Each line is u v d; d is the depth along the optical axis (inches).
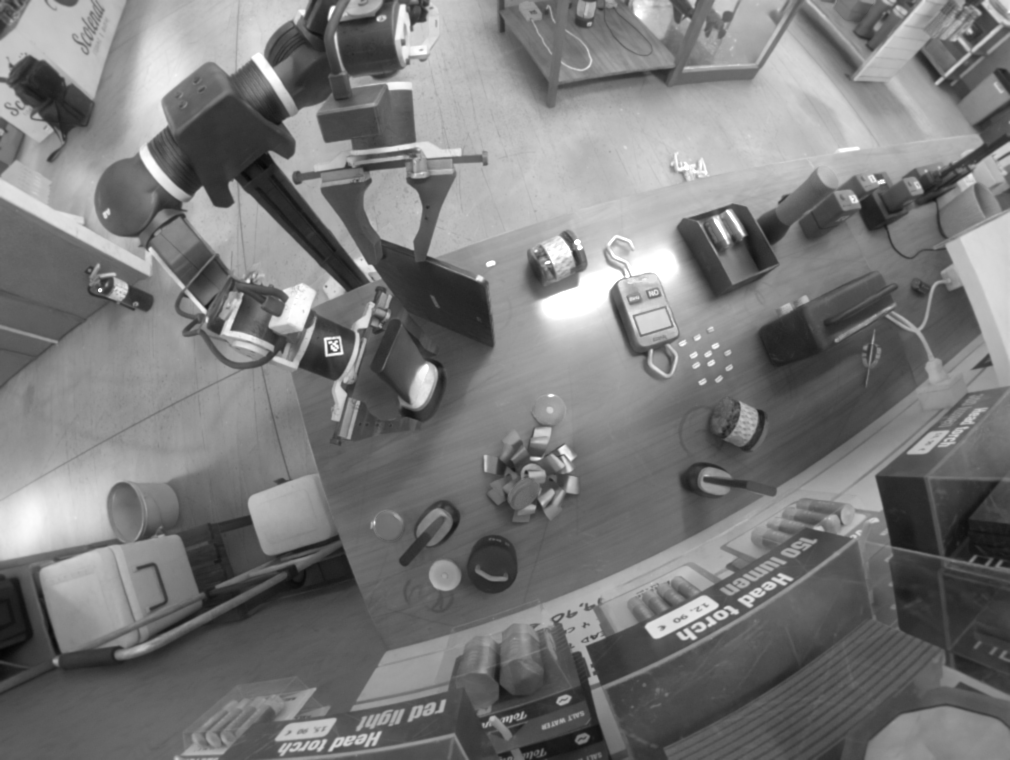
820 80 73.68
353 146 11.02
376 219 64.65
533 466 22.00
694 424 23.65
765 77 72.60
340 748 3.07
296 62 14.53
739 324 24.74
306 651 26.81
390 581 22.10
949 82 79.33
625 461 23.31
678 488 23.01
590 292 25.05
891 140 71.07
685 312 24.86
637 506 22.85
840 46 77.64
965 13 41.26
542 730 5.77
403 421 16.47
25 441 57.53
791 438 23.44
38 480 56.08
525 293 25.03
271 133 16.51
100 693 21.04
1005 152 38.74
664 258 25.49
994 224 9.28
